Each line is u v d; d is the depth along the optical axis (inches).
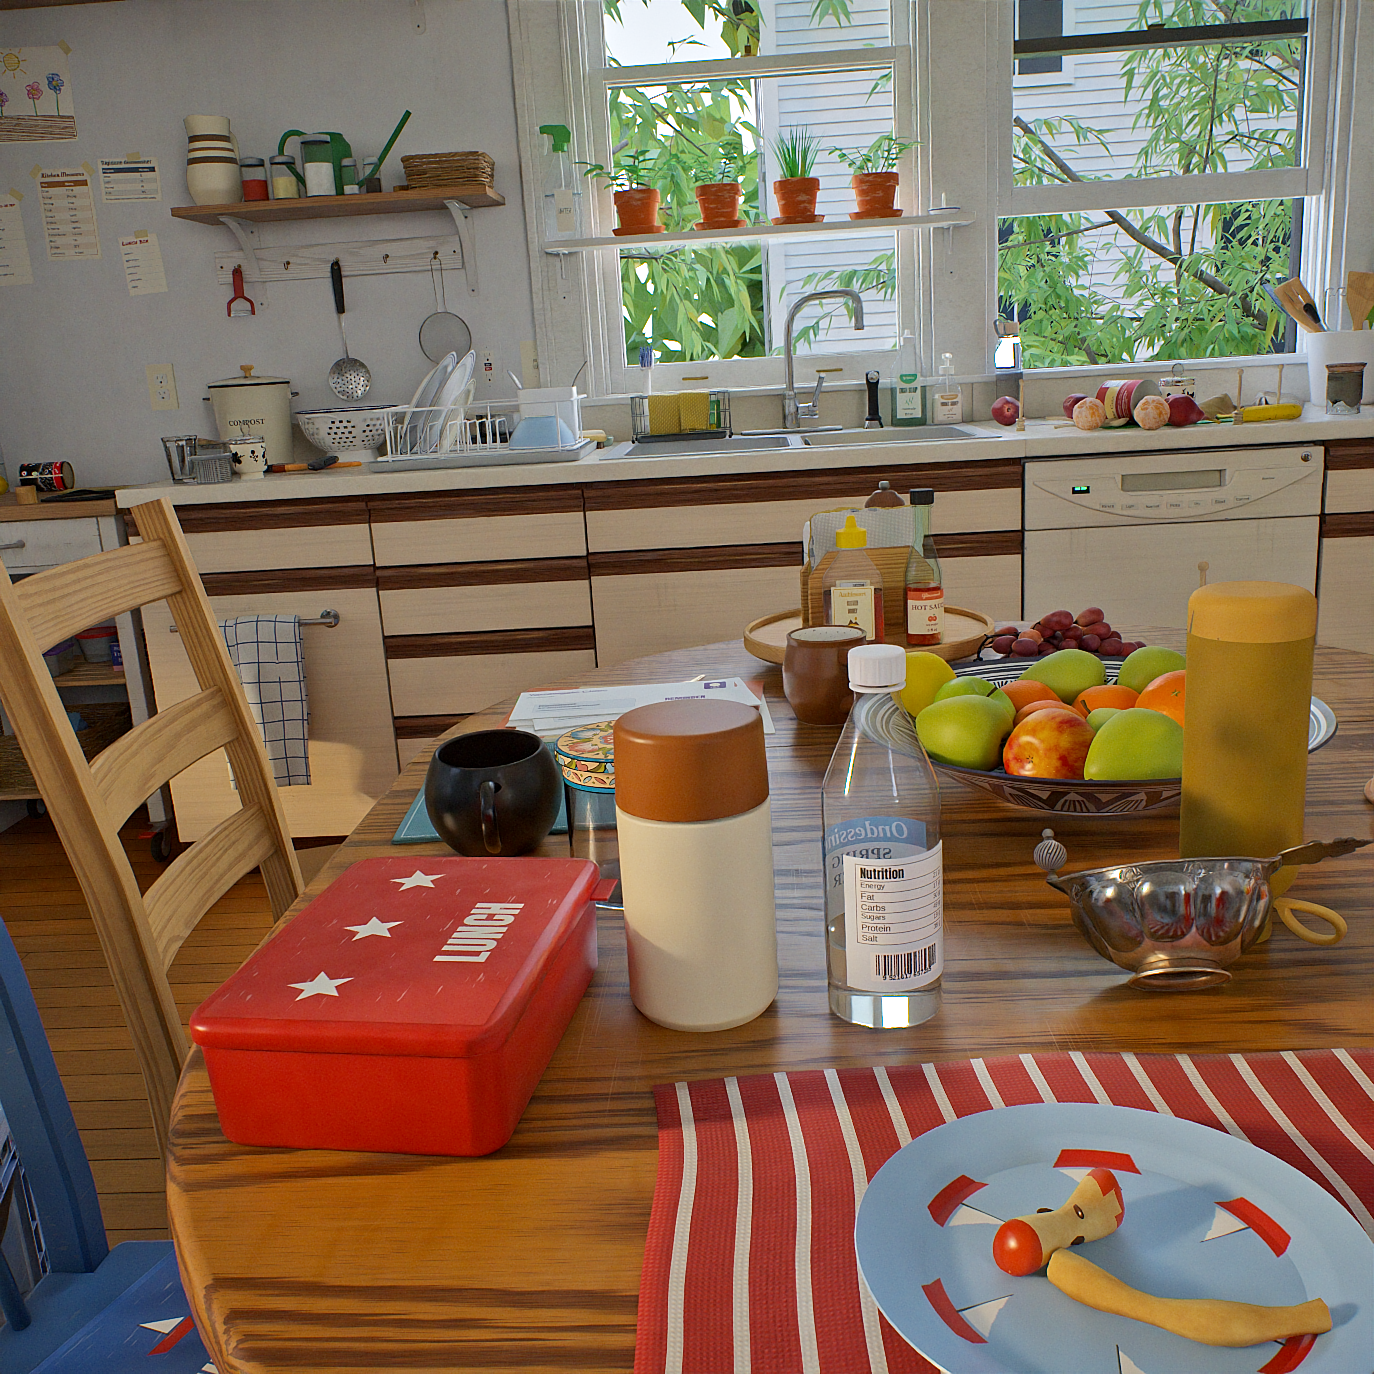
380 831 43.53
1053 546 107.92
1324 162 124.29
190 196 128.49
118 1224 71.99
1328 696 52.09
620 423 131.34
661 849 28.16
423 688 113.44
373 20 123.66
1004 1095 25.95
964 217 120.33
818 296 120.78
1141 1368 18.54
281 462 127.64
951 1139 23.51
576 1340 20.35
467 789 38.97
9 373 133.73
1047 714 39.56
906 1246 21.07
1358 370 108.03
